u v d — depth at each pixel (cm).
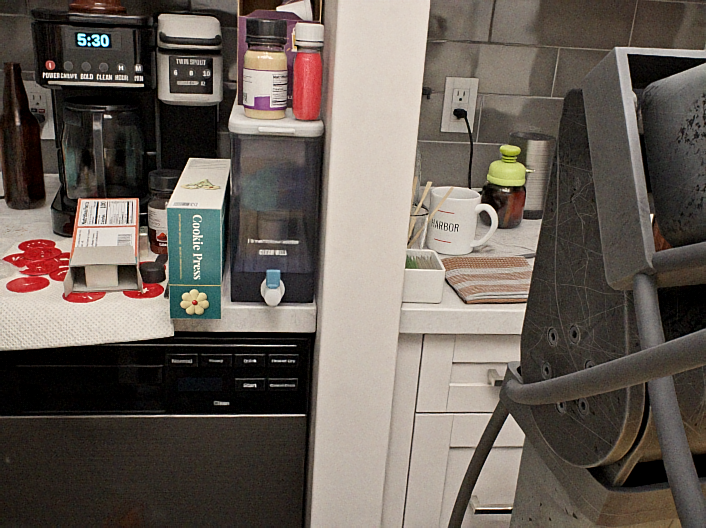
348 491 99.1
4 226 118.2
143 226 110.6
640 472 27.1
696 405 21.9
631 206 19.6
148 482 104.8
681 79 19.9
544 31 149.4
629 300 21.2
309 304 96.3
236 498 107.5
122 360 97.2
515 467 111.4
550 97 154.7
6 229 116.9
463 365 103.8
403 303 98.6
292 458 106.0
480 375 104.7
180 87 110.1
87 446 101.6
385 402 94.6
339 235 85.6
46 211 127.0
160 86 110.8
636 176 19.6
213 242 86.5
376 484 99.2
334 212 84.5
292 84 96.6
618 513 23.8
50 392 101.8
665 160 20.3
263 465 105.9
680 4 150.4
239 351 98.6
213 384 99.9
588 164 22.6
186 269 87.4
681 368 13.3
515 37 149.2
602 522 24.0
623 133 20.2
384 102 80.5
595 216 22.4
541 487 27.2
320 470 97.4
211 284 88.4
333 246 86.0
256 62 85.2
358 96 79.9
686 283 20.9
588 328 23.0
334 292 88.2
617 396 21.7
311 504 99.8
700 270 19.4
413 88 80.3
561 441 24.8
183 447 103.3
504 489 112.7
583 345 23.3
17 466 101.6
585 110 22.2
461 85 151.1
